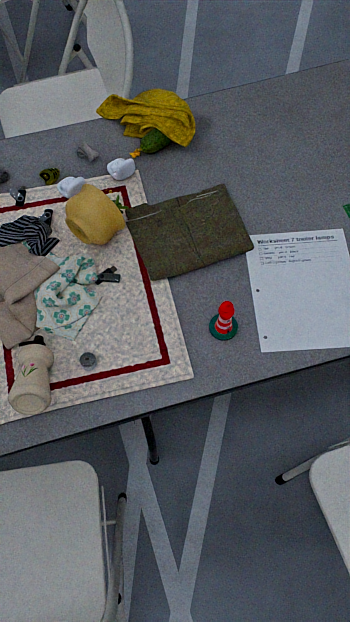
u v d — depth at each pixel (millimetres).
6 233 1256
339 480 1313
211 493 1729
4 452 1056
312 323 1163
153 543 1670
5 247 1231
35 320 1149
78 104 1852
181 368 1119
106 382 1108
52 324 1153
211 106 1435
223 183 1328
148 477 1753
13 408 1010
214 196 1292
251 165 1350
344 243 1248
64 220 1282
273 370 1119
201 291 1201
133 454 1784
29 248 1244
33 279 1160
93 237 1184
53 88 1880
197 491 1732
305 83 1463
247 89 1458
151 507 1714
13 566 1246
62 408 1091
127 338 1150
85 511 1288
